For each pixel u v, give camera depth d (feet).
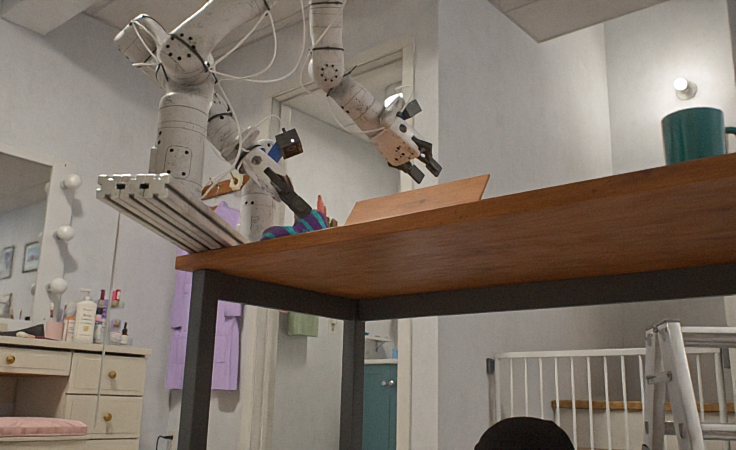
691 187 2.960
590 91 13.577
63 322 10.536
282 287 5.662
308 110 15.053
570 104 12.735
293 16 11.422
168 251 12.109
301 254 4.498
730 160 2.819
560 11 11.064
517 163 10.823
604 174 13.534
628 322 13.087
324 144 15.569
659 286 4.635
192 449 4.769
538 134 11.537
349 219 6.597
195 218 4.099
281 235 4.512
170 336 11.907
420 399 8.554
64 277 10.643
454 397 8.669
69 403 8.943
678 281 4.565
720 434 5.109
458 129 9.625
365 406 14.758
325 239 4.198
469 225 3.672
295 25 11.625
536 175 11.270
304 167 14.979
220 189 11.915
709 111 3.146
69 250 10.762
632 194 3.077
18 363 8.529
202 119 4.367
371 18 10.485
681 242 3.906
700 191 3.009
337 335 15.038
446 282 5.349
